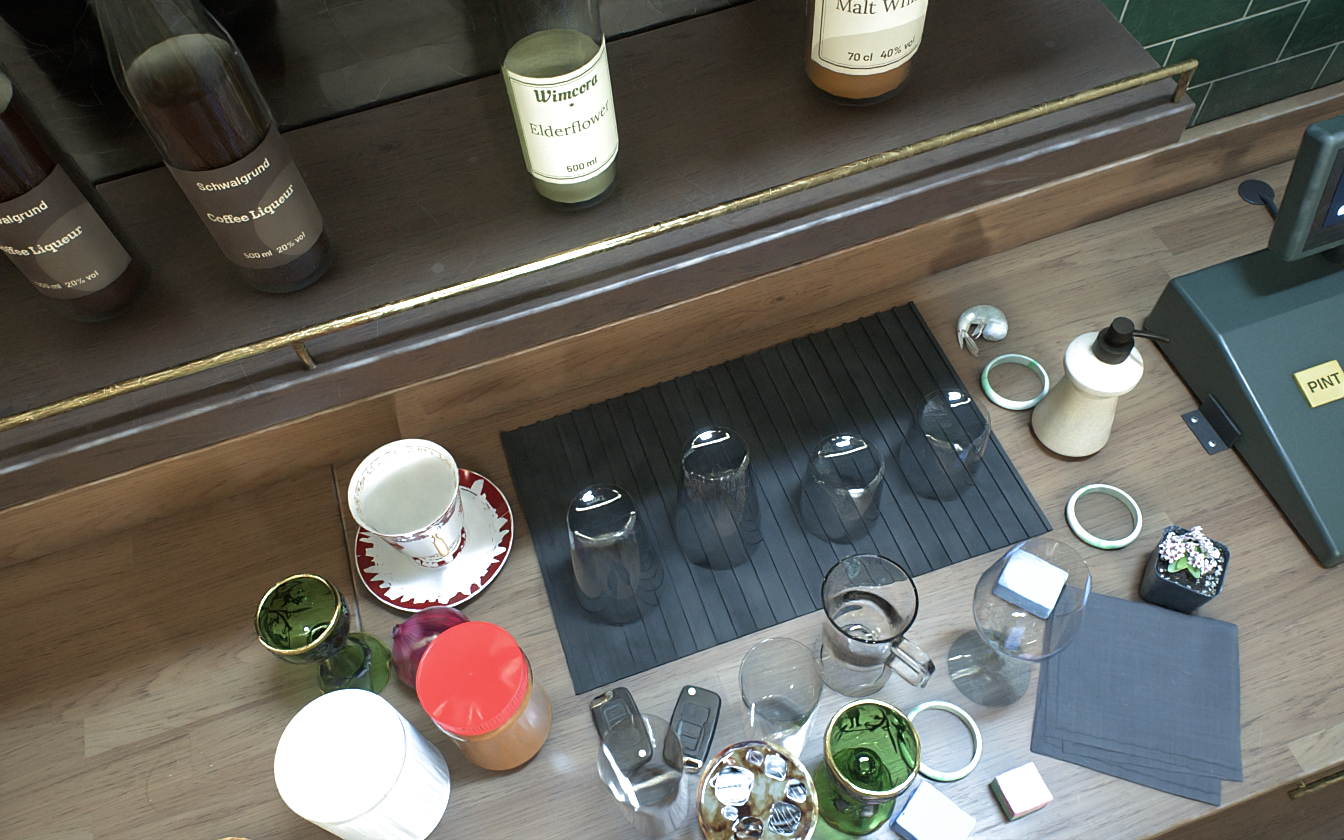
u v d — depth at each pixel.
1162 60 1.000
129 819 0.894
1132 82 0.660
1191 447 1.003
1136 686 0.883
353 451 1.060
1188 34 0.981
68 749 0.931
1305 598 0.916
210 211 0.593
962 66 0.728
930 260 1.115
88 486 0.972
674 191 0.687
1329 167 0.857
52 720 0.946
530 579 0.982
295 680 0.948
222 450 0.992
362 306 0.655
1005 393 1.051
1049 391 0.995
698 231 0.667
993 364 1.061
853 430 1.040
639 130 0.720
